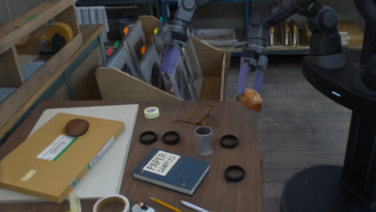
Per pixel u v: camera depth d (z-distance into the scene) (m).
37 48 2.113
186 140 1.264
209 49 2.398
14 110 1.452
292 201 1.860
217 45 3.781
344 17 4.261
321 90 1.510
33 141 1.221
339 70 1.523
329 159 2.535
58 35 2.029
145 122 1.373
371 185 1.769
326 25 1.532
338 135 2.781
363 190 1.823
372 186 1.756
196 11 4.322
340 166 2.086
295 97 3.326
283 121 2.984
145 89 1.658
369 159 1.739
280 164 2.511
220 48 3.747
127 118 1.386
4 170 1.085
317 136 2.782
